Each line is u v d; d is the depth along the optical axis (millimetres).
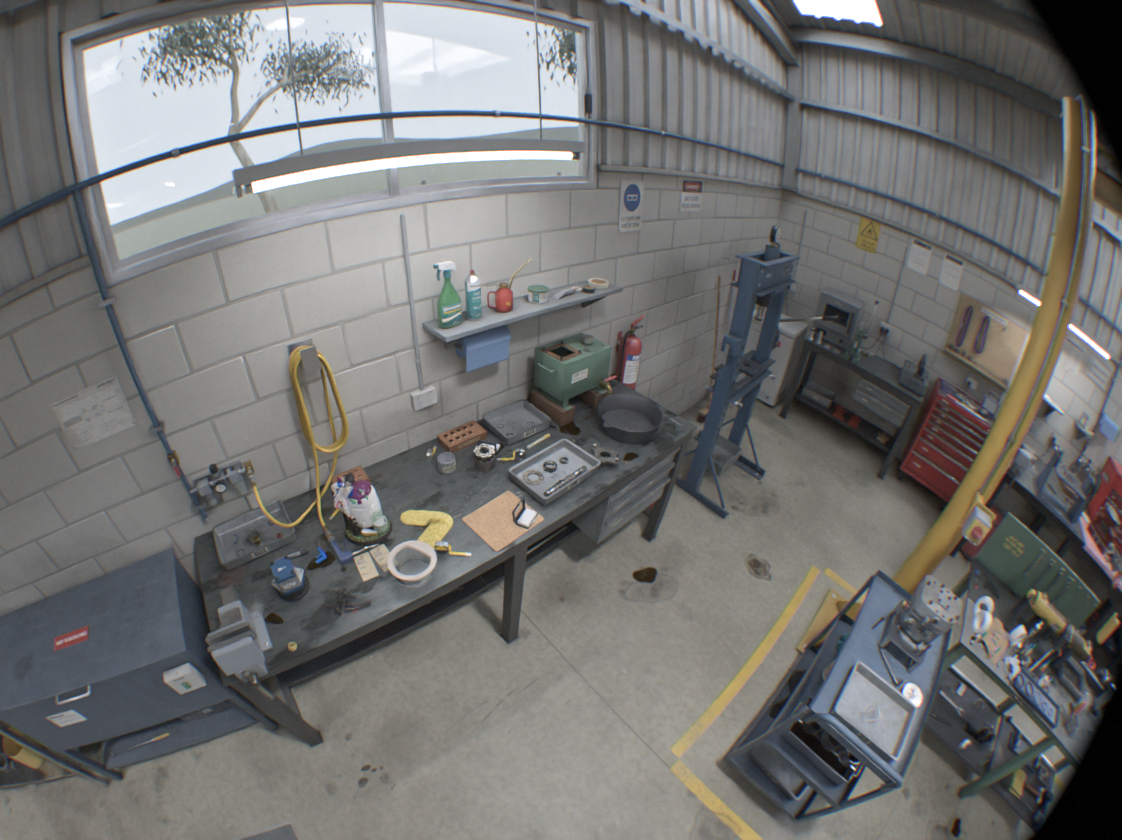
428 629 2198
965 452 1858
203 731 1507
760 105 2306
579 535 2669
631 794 1345
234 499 1688
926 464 2250
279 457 1723
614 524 2114
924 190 1777
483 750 1623
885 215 2224
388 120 1320
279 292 1412
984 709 707
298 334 1527
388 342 1754
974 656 692
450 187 1586
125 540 1457
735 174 2537
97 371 1146
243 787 1409
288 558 1385
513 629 2029
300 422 1634
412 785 1489
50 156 744
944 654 780
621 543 2577
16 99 565
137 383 1225
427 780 1509
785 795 1031
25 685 882
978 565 997
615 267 2276
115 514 1388
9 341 899
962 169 1338
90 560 1383
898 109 1612
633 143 1907
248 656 1062
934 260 1948
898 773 502
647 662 1897
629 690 1787
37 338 965
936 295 2039
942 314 2035
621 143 1868
